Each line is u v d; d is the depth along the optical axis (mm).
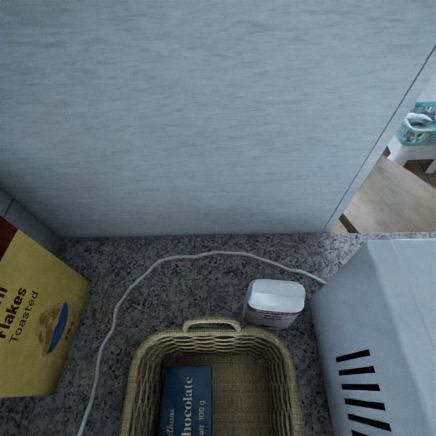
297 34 252
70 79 289
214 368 443
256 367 442
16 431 412
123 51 265
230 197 473
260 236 583
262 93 304
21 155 384
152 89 299
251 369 441
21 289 358
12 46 260
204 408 382
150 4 232
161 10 236
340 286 352
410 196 1191
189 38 255
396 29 249
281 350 365
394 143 1780
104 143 366
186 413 379
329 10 236
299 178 430
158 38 255
